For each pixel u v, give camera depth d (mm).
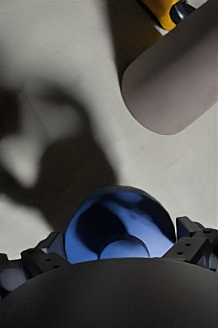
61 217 220
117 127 253
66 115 238
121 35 277
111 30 274
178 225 164
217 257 121
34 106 230
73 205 226
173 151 269
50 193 221
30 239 208
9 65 228
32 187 217
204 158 282
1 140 214
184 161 272
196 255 93
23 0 245
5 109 220
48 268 96
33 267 106
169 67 195
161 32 300
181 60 182
